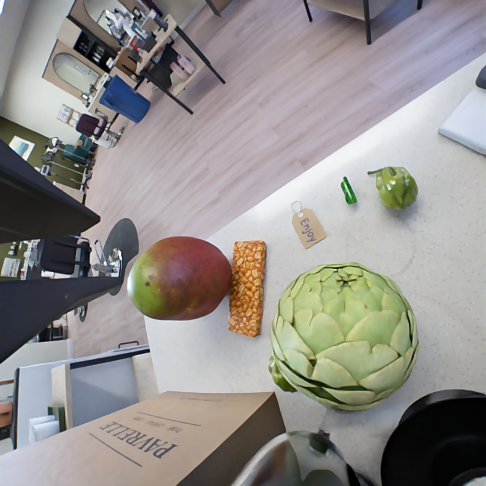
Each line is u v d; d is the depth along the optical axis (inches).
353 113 41.94
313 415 6.59
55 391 24.04
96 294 2.21
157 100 122.86
